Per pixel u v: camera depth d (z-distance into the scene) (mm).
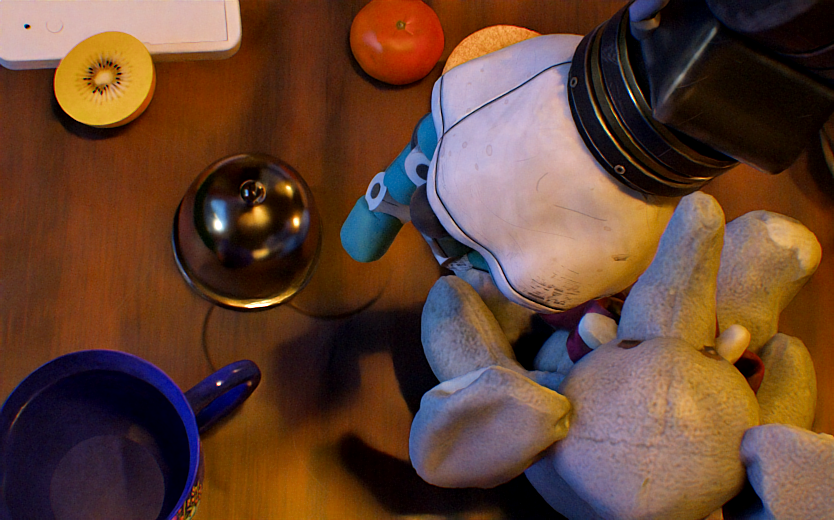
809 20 407
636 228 503
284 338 879
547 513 870
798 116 463
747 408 706
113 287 874
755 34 420
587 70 484
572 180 492
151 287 877
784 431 689
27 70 904
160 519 836
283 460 859
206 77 918
